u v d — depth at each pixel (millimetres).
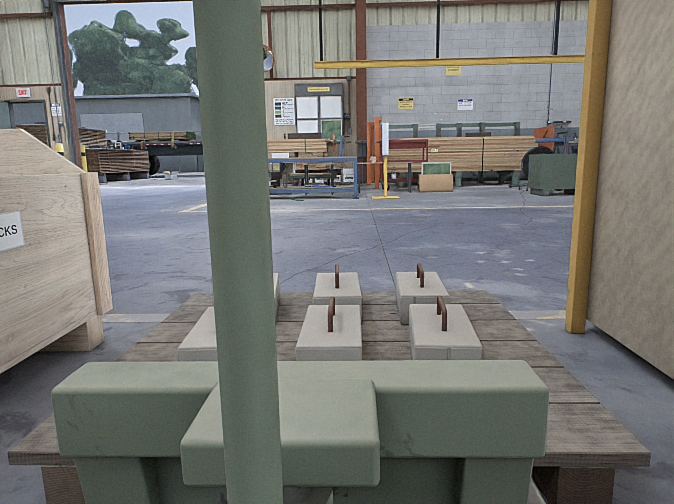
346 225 4406
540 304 1969
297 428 378
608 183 1476
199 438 367
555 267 2611
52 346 1564
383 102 11676
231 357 246
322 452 361
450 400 463
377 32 11379
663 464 943
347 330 1115
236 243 235
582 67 11391
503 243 3354
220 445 363
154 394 471
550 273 2480
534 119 11647
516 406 462
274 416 263
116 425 478
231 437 257
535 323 1747
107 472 510
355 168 7260
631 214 1355
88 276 1559
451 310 1246
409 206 6013
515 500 508
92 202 1553
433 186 8371
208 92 224
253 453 256
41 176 1331
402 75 11545
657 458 962
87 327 1550
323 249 3256
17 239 1230
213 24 216
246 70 223
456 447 472
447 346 1016
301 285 2335
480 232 3857
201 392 469
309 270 2648
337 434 368
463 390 461
